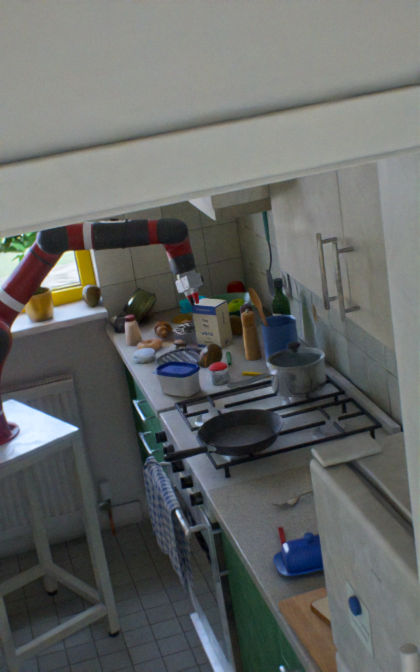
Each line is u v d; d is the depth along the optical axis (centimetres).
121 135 84.8
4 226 83.1
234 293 424.5
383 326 215.5
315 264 248.9
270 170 87.2
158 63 83.9
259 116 86.1
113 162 83.8
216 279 446.8
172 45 83.8
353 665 180.1
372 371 323.3
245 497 285.1
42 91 82.3
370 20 87.2
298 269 262.8
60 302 443.0
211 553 291.6
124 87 83.8
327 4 86.0
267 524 270.3
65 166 83.0
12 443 363.6
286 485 287.9
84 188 83.8
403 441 178.6
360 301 225.2
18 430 370.9
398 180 102.7
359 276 222.4
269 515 274.3
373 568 157.1
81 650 387.8
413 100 88.6
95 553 380.1
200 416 339.8
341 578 175.1
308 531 264.2
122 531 463.9
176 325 425.2
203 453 315.3
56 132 83.5
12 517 443.3
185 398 354.3
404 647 133.7
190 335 400.5
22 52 81.2
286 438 316.4
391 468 170.4
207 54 84.7
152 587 419.3
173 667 370.6
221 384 360.7
